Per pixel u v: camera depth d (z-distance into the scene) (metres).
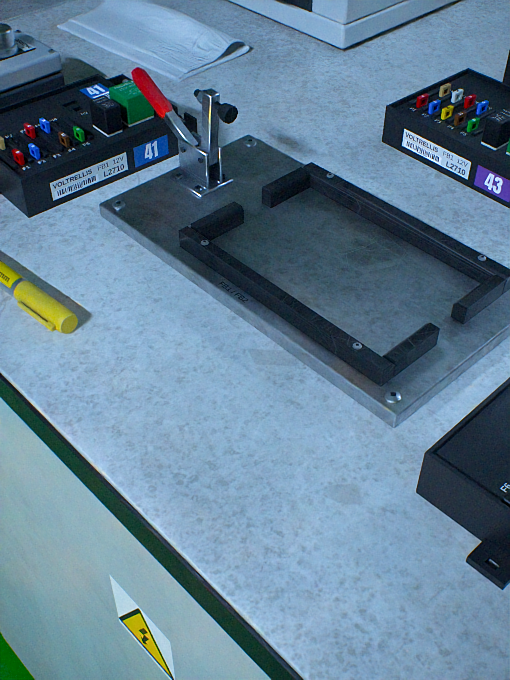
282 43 0.865
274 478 0.453
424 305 0.541
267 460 0.463
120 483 0.451
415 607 0.398
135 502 0.442
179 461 0.462
